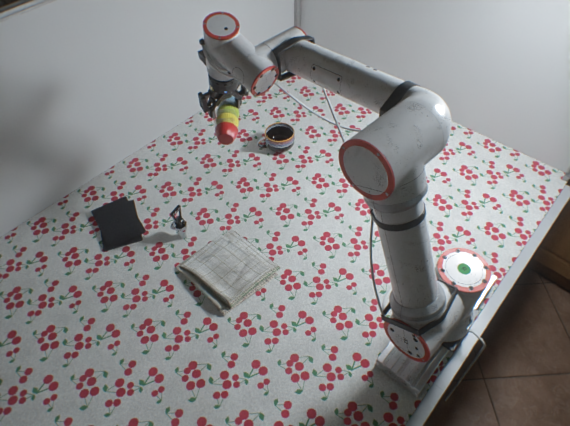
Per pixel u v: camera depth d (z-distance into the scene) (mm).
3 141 1280
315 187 1548
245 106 1836
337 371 1144
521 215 1463
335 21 1860
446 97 1723
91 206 1501
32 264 1356
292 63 1008
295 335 1206
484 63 1547
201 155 1654
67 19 1246
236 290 1258
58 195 1508
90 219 1465
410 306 930
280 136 1690
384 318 982
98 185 1561
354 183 806
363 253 1373
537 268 2181
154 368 1152
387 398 1101
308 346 1187
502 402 1808
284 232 1426
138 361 1164
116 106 1507
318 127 1749
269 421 1070
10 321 1238
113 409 1089
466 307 1007
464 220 1452
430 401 1099
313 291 1291
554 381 1860
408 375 1097
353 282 1309
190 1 1523
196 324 1229
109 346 1191
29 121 1308
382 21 1714
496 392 1833
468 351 1178
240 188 1548
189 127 1755
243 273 1300
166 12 1473
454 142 1689
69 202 1513
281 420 1071
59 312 1255
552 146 1559
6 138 1282
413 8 1601
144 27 1440
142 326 1226
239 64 982
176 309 1258
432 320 932
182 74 1654
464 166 1608
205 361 1163
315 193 1531
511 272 1330
